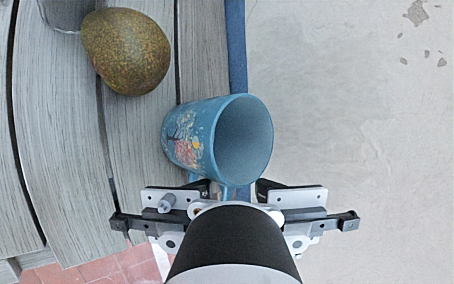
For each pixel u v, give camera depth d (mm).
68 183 143
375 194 147
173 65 210
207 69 245
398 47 108
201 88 242
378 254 142
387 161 135
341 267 177
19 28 89
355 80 149
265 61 228
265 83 235
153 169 207
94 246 160
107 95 164
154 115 202
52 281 600
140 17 117
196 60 231
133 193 192
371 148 147
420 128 107
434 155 99
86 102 150
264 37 220
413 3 84
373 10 115
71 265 139
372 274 145
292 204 112
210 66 248
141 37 115
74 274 696
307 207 112
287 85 211
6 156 99
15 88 99
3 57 85
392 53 114
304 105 198
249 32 237
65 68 130
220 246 55
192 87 232
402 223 123
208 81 248
